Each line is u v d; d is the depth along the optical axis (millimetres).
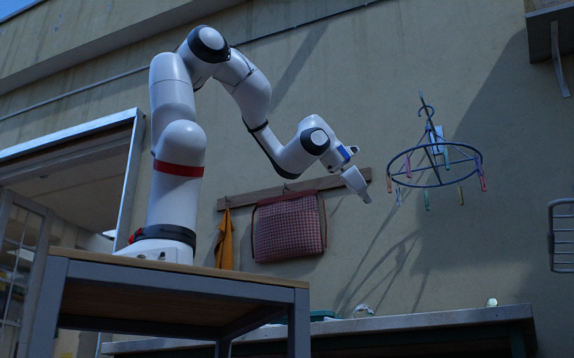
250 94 1410
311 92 2320
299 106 2317
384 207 1926
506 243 1686
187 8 2843
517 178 1758
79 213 5421
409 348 1484
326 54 2375
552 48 1825
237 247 2143
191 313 1165
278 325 1491
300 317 949
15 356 3129
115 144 2849
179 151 1109
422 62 2124
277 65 2485
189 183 1139
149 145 2647
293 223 1986
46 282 777
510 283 1631
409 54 2170
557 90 1824
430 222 1826
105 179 4687
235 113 2475
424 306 1716
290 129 2284
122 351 1556
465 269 1708
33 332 741
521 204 1716
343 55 2327
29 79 3397
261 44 2595
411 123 2027
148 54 2975
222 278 914
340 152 1506
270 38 2585
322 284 1906
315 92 2310
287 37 2534
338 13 2436
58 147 2981
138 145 2637
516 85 1901
